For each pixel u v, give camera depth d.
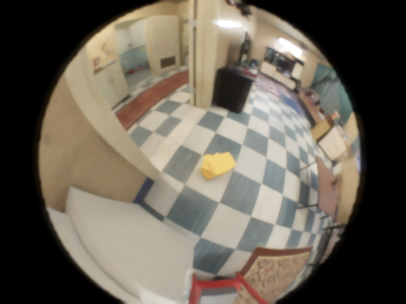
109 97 1.042
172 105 1.225
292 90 2.615
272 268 0.349
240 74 0.735
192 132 1.004
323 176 0.447
